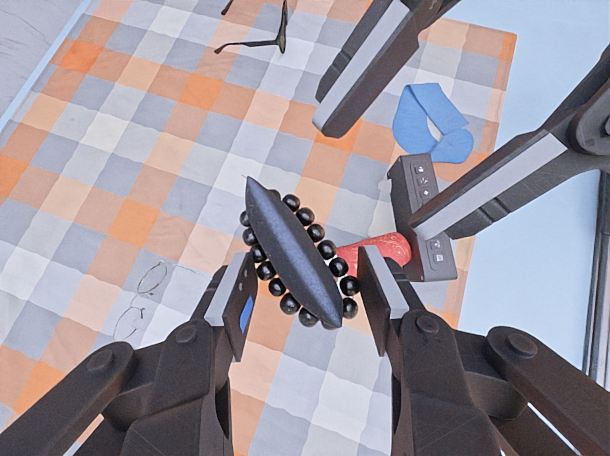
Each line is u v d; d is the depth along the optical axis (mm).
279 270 89
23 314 377
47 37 489
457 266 369
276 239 87
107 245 397
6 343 369
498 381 52
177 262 386
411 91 438
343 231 385
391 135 422
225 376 69
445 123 421
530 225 379
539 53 449
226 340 71
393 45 63
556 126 54
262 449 325
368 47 64
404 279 82
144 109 454
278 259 88
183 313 368
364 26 67
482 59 450
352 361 345
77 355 361
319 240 105
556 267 364
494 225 381
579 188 389
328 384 339
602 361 316
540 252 369
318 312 82
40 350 364
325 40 474
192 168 423
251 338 357
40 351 364
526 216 383
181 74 469
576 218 379
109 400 52
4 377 358
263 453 324
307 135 429
